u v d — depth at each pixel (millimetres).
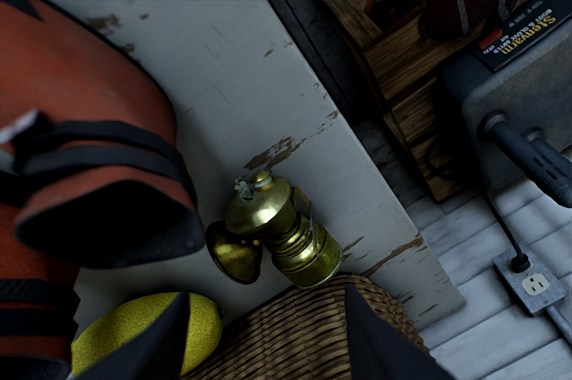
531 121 505
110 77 161
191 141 221
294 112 231
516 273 542
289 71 212
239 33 189
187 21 180
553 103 495
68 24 161
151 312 270
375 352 127
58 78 150
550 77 459
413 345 129
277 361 321
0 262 195
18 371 204
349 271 389
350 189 299
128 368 106
